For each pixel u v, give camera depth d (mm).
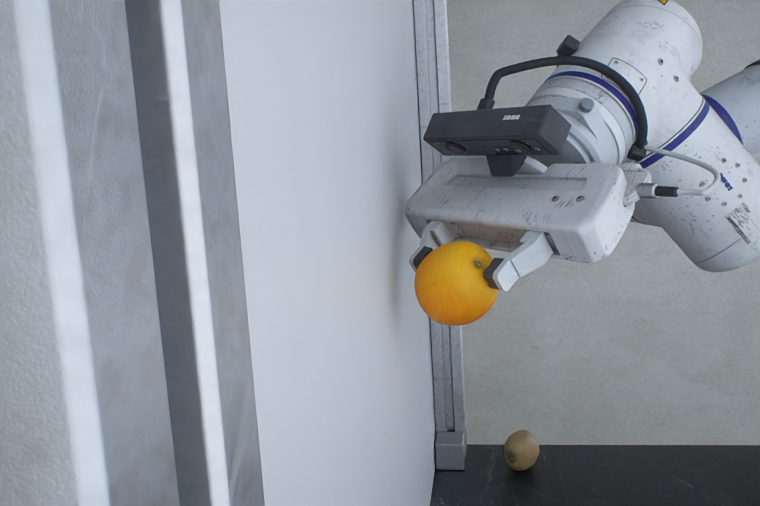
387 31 573
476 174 590
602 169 499
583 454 886
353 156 394
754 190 597
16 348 55
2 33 51
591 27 2176
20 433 56
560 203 493
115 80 61
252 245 215
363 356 400
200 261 79
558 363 2349
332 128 340
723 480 796
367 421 404
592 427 2365
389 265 526
